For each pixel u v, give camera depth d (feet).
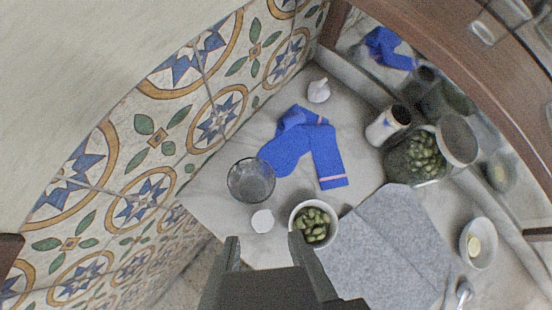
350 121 1.774
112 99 0.581
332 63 1.753
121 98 0.610
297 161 1.642
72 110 0.475
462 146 1.079
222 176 1.578
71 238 0.768
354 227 1.538
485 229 1.573
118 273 1.462
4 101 0.284
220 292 0.211
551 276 1.399
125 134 0.734
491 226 1.516
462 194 1.737
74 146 0.553
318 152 1.668
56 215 0.624
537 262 1.451
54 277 0.769
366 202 1.620
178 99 0.868
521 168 1.145
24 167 0.417
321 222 1.475
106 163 0.734
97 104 0.542
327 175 1.633
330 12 1.338
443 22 0.575
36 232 0.561
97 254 1.042
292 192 1.598
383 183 1.680
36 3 0.228
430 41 0.548
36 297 0.690
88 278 1.084
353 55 1.583
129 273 1.673
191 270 4.074
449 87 1.213
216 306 0.190
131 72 0.576
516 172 1.201
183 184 1.513
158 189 1.243
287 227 1.540
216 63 0.902
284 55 1.383
